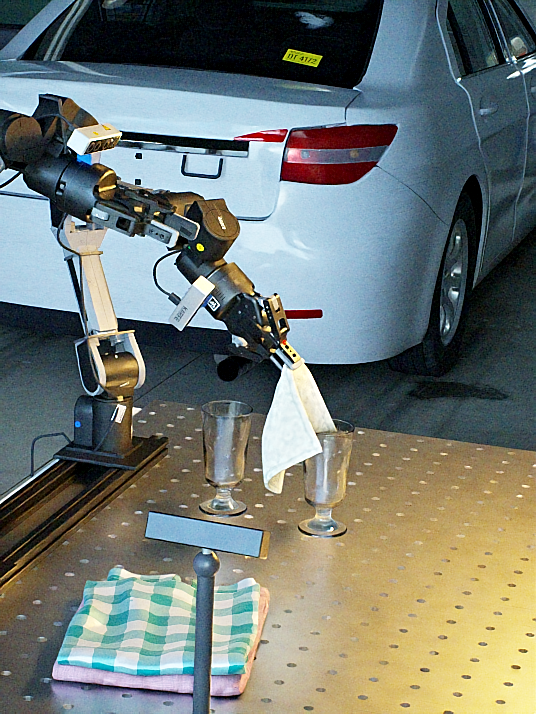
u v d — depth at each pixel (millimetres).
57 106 2288
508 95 7088
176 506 2730
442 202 6096
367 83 6019
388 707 2125
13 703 2096
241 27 7605
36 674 2170
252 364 5890
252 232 5600
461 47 6740
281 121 5586
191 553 2554
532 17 12415
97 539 2590
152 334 5800
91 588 2357
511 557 2589
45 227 5780
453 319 6674
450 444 3069
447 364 6536
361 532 2659
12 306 5931
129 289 5738
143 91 5678
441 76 6367
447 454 3016
